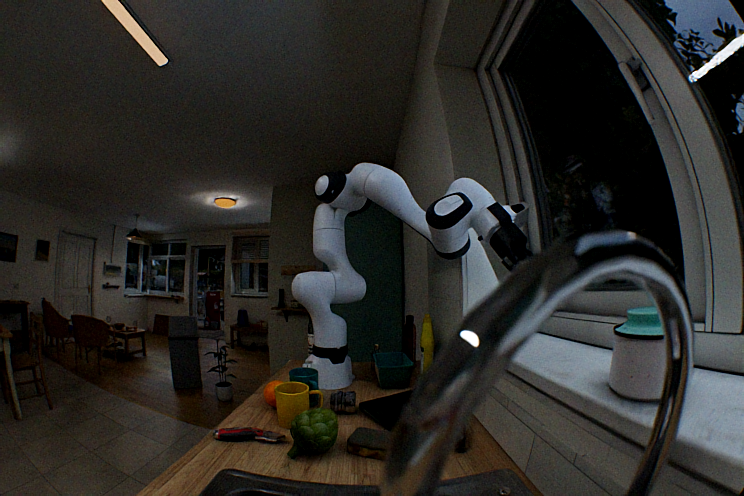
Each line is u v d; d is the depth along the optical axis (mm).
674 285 63
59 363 1727
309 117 1589
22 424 524
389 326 1807
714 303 107
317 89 1308
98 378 1824
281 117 1562
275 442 426
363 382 809
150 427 1350
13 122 595
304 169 2420
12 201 1455
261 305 4721
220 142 1782
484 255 699
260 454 376
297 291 770
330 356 765
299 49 988
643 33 127
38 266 2032
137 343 3596
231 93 1247
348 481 318
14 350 1344
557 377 261
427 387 71
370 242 1887
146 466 910
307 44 960
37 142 949
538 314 67
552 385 257
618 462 119
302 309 2464
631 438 109
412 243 1512
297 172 2482
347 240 1896
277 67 1097
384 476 68
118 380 1965
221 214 3824
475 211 532
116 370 2206
